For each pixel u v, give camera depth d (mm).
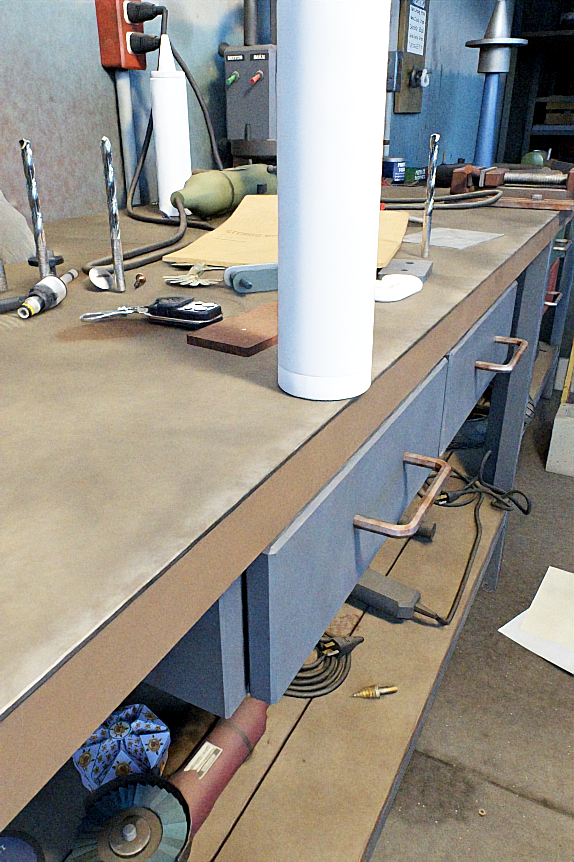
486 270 626
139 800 719
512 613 1512
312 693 953
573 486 2028
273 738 894
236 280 533
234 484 263
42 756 183
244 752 828
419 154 2381
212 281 575
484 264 651
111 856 670
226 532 254
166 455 286
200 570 242
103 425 314
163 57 896
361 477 468
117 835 682
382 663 1016
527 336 1309
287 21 277
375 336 439
